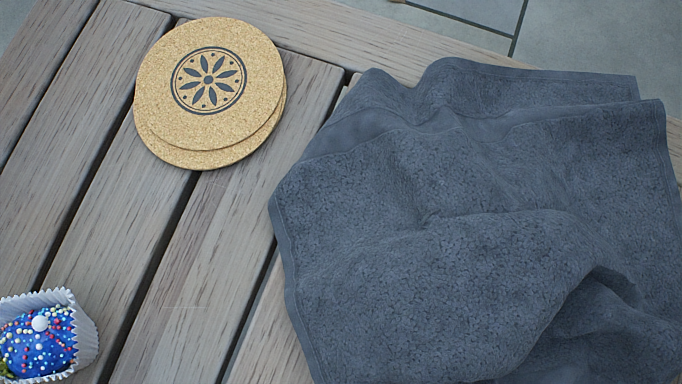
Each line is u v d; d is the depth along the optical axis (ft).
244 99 1.127
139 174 1.104
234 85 1.137
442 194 0.937
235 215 1.080
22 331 0.878
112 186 1.096
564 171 1.081
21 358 0.863
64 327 0.912
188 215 1.080
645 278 1.028
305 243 1.037
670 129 1.136
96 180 1.100
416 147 0.962
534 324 0.828
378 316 0.862
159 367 0.992
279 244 1.043
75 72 1.178
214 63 1.152
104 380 1.017
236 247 1.061
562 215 0.907
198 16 1.218
